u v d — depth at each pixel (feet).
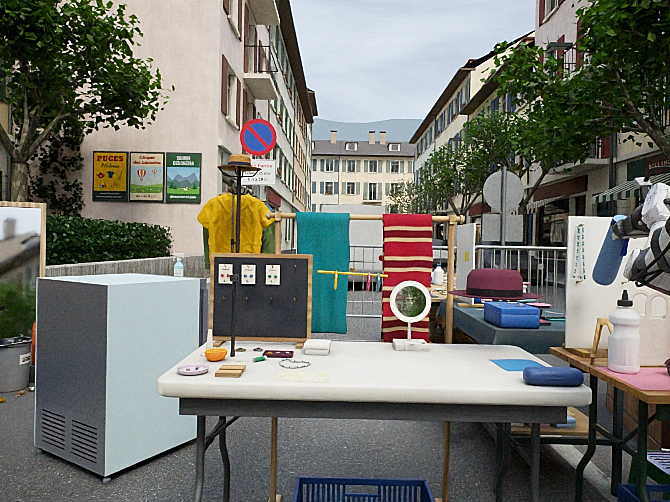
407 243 6.397
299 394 4.309
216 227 13.880
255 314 5.941
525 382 4.526
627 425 9.801
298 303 5.936
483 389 4.301
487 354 5.673
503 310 7.099
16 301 13.166
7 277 13.163
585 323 5.838
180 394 4.318
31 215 13.696
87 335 7.404
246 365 4.944
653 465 6.449
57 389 7.831
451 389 4.301
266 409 4.448
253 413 4.449
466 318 8.597
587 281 5.833
